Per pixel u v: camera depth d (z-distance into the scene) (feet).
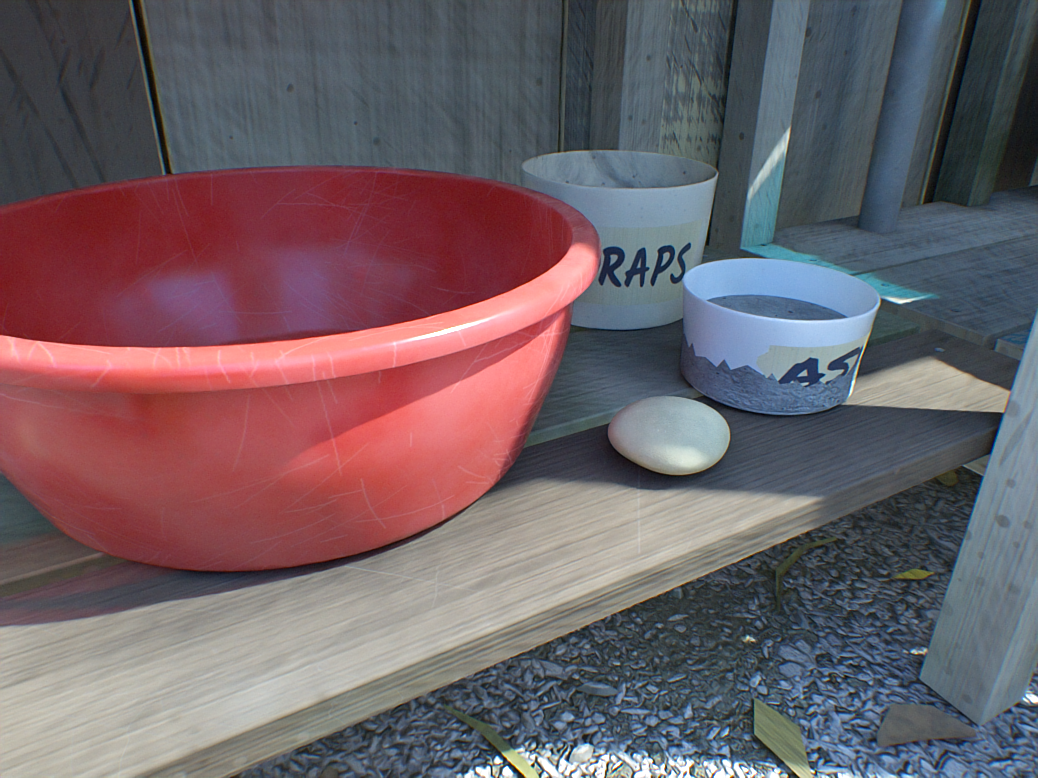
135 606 1.033
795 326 1.413
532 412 1.212
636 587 1.123
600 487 1.297
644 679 1.755
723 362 1.513
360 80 2.064
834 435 1.461
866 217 2.943
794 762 1.558
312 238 1.778
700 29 2.536
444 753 1.578
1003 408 1.566
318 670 0.939
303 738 0.912
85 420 0.884
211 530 0.992
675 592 1.996
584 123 2.453
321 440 0.927
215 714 0.880
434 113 2.200
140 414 0.874
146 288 1.632
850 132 3.090
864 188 2.956
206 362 0.817
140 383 0.813
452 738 1.610
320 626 1.005
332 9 1.963
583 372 1.693
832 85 2.942
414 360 0.892
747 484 1.311
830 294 1.685
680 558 1.149
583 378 1.666
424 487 1.071
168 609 1.028
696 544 1.165
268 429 0.899
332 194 1.743
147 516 0.975
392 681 0.949
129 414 0.874
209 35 1.850
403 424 0.969
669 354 1.784
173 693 0.905
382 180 1.718
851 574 2.085
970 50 3.179
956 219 3.129
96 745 0.842
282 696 0.904
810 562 2.128
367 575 1.094
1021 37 3.063
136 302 1.615
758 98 2.526
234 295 1.744
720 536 1.185
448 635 0.993
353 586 1.073
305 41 1.960
